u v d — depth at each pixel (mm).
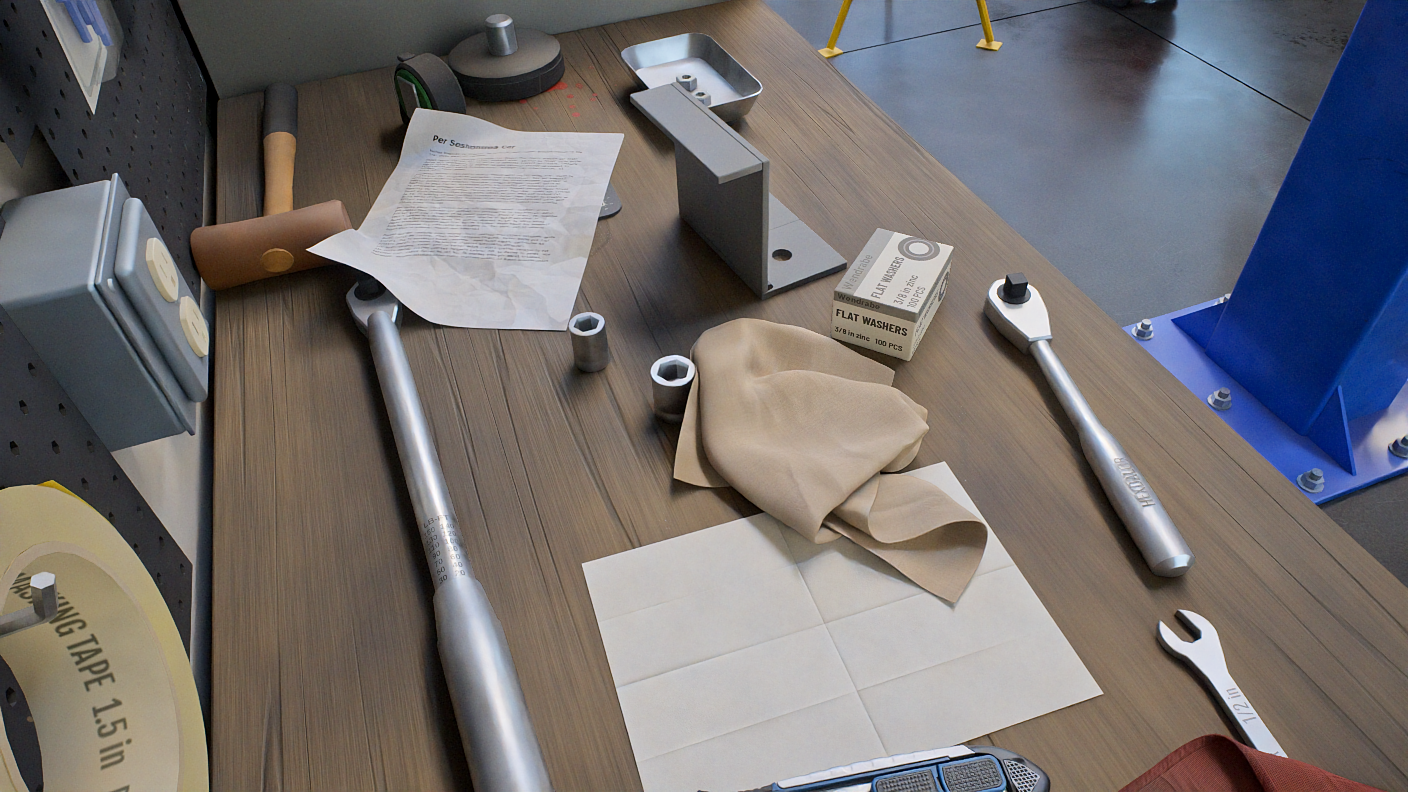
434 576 519
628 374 661
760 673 490
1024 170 2479
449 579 512
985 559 535
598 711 480
